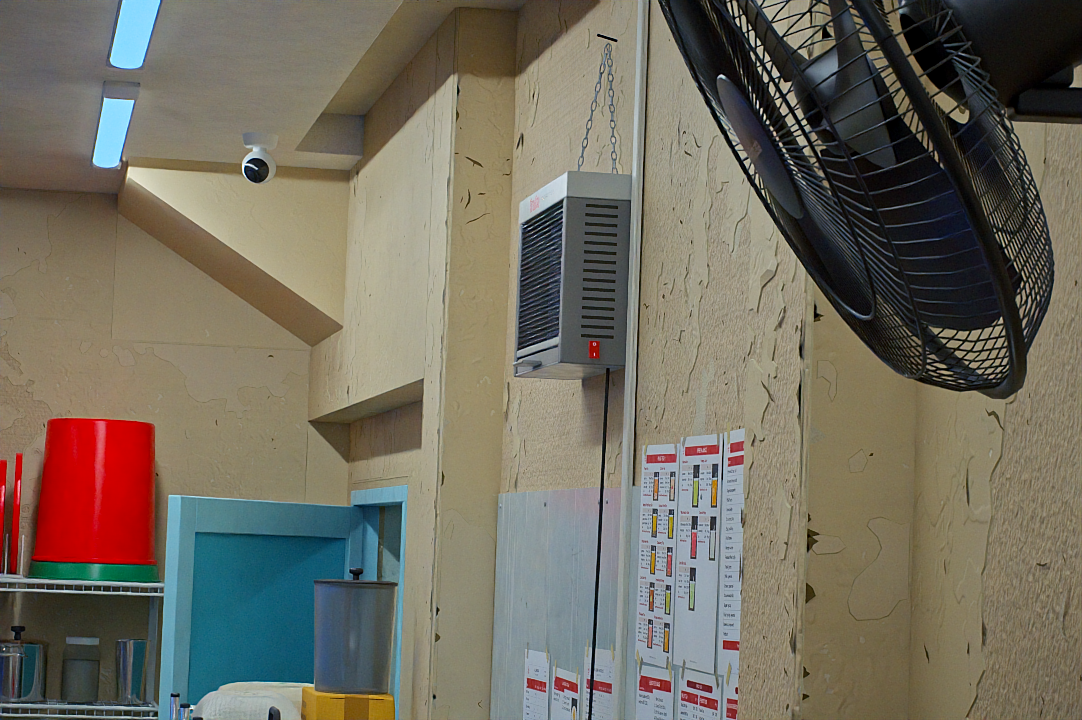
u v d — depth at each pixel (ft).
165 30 15.848
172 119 19.236
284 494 23.717
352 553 23.080
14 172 22.410
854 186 5.840
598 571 12.926
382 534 23.515
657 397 12.342
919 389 8.733
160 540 23.470
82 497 22.278
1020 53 5.589
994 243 5.112
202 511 20.752
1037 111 5.689
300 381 23.811
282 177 21.429
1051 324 7.649
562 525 14.291
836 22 5.370
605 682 13.053
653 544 12.214
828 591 8.654
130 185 21.577
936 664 8.439
